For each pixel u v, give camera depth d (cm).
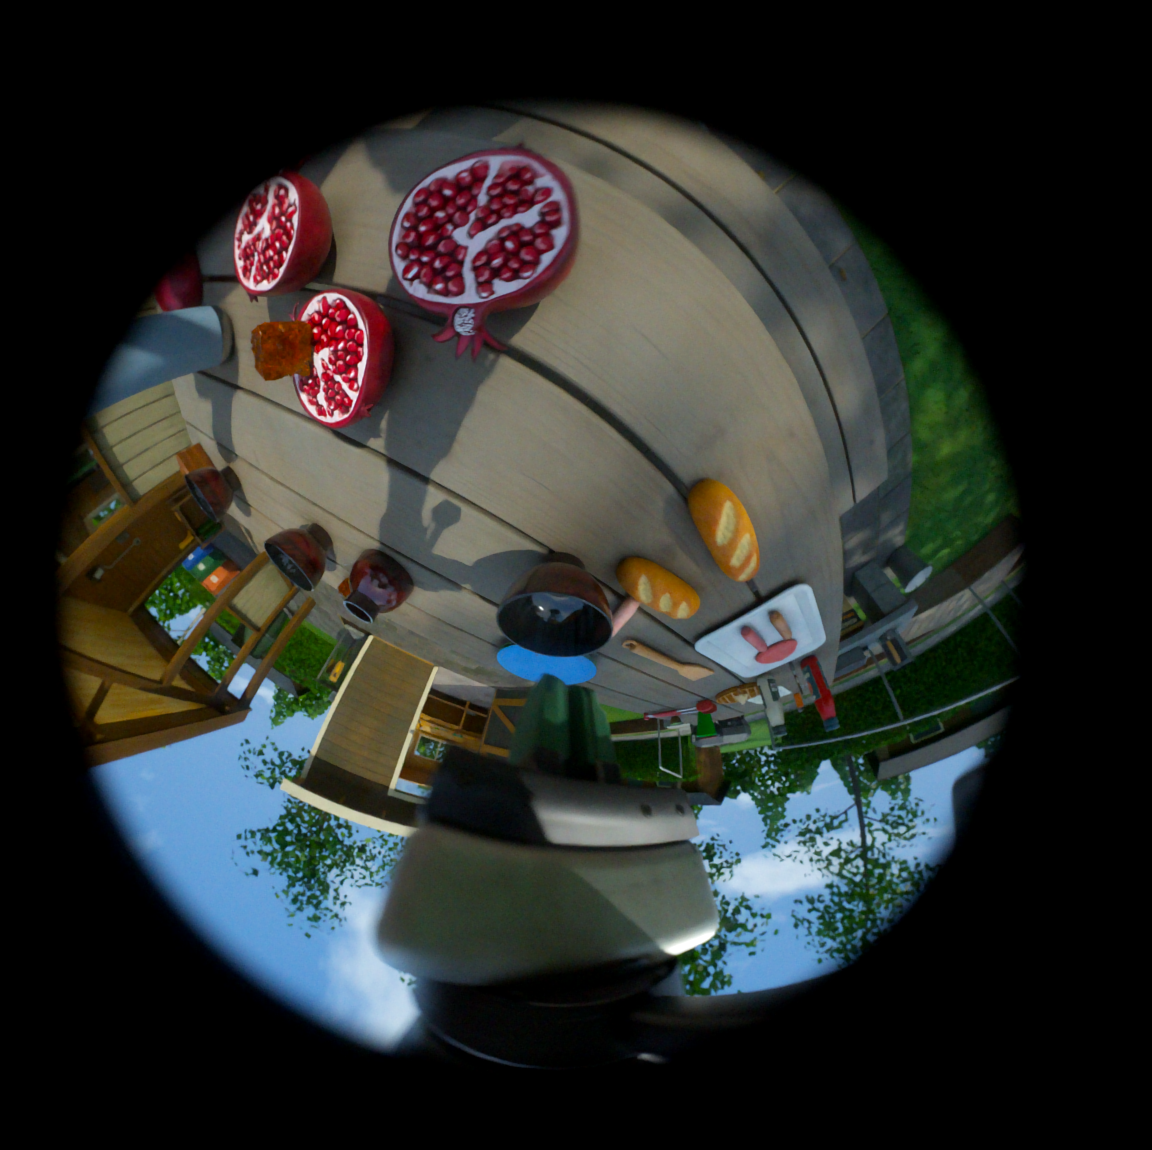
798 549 17.3
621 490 18.7
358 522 26.5
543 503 21.1
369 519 25.8
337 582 41.7
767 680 39.7
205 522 124.6
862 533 56.6
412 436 17.1
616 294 7.5
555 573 19.0
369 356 8.2
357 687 244.0
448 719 523.8
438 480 20.6
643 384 11.8
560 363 11.8
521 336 10.6
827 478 10.9
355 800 163.9
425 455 18.6
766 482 14.0
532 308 9.0
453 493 22.7
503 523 24.6
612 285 7.0
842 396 14.3
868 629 57.0
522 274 5.2
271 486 22.2
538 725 7.6
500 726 303.7
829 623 24.1
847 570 75.6
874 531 51.6
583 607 26.3
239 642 150.4
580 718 9.0
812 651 31.5
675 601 22.7
